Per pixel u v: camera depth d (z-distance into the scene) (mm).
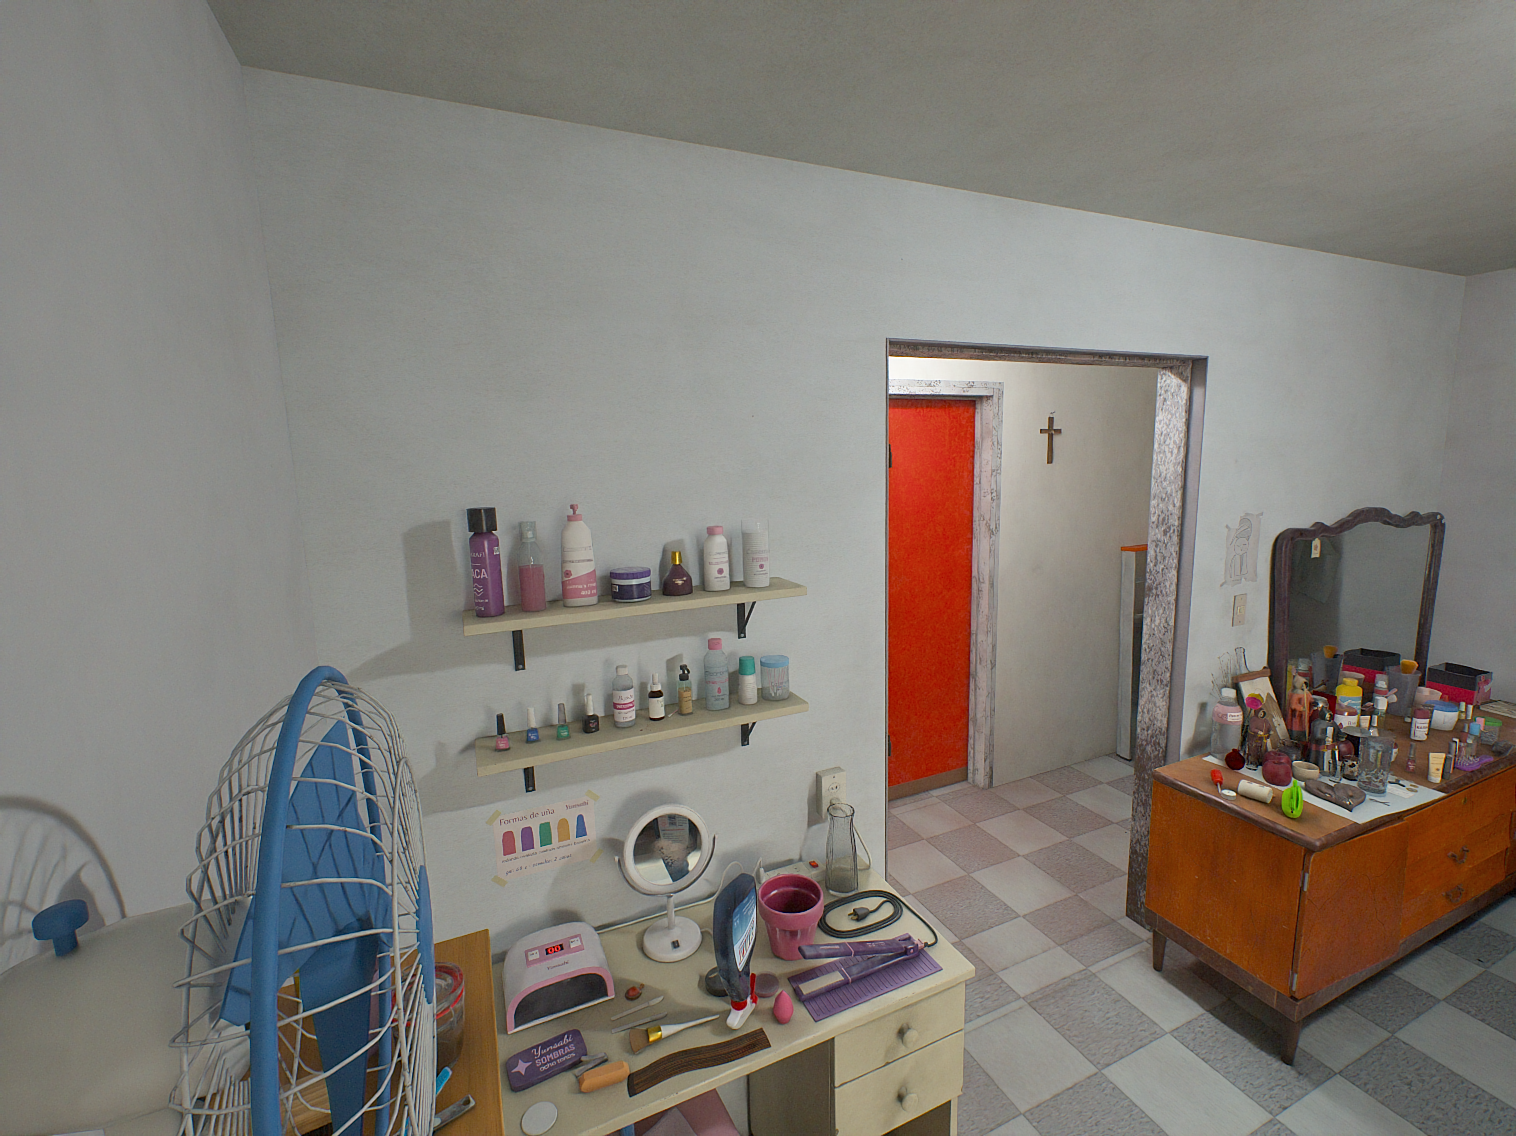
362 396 1230
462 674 1362
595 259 1365
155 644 612
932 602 3455
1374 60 1175
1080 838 3145
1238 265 2175
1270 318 2276
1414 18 1061
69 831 460
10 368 444
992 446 3341
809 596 1673
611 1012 1307
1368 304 2502
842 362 1627
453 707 1363
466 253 1269
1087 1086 1922
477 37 1046
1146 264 2005
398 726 435
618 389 1417
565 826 1490
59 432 493
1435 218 2024
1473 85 1267
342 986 366
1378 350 2568
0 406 431
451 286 1266
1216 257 2127
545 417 1364
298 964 349
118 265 610
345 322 1205
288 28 1013
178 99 802
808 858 1773
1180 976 2311
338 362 1208
